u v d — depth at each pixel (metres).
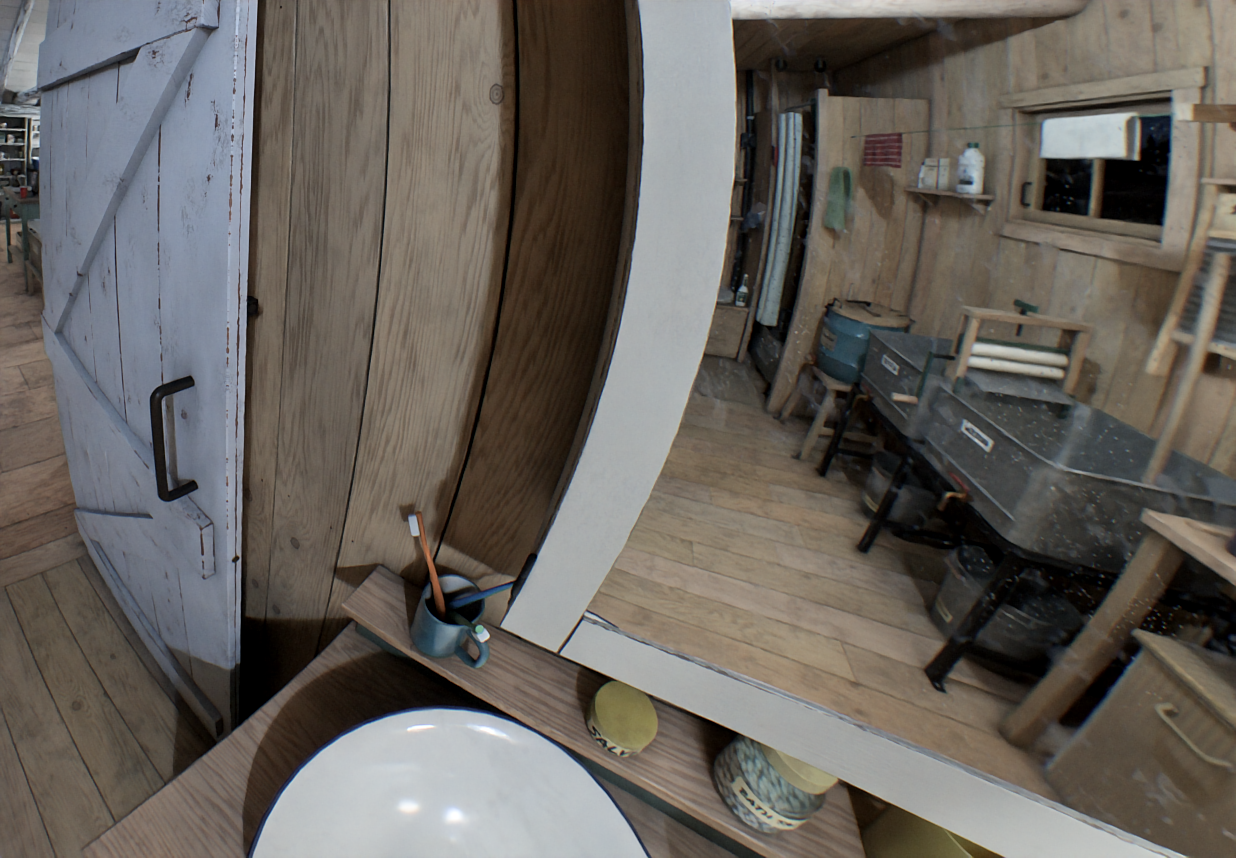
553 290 0.312
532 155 0.331
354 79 0.473
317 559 0.489
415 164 0.418
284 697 0.297
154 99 0.457
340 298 0.484
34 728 0.428
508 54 0.346
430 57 0.404
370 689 0.301
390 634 0.298
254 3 0.387
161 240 0.482
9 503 1.216
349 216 0.478
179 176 0.449
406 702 0.275
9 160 6.416
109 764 0.386
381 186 0.447
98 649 0.705
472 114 0.373
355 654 0.360
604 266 0.281
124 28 0.526
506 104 0.349
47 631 0.724
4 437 1.609
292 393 0.538
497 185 0.355
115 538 0.698
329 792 0.154
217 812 0.150
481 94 0.366
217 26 0.395
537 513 0.288
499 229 0.352
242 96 0.384
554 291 0.311
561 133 0.312
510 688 0.202
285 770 0.199
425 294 0.405
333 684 0.314
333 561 0.467
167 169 0.469
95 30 0.619
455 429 0.367
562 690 0.182
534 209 0.329
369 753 0.188
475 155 0.371
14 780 0.297
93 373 0.722
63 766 0.357
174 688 0.621
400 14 0.428
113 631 0.778
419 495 0.386
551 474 0.287
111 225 0.605
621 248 0.227
